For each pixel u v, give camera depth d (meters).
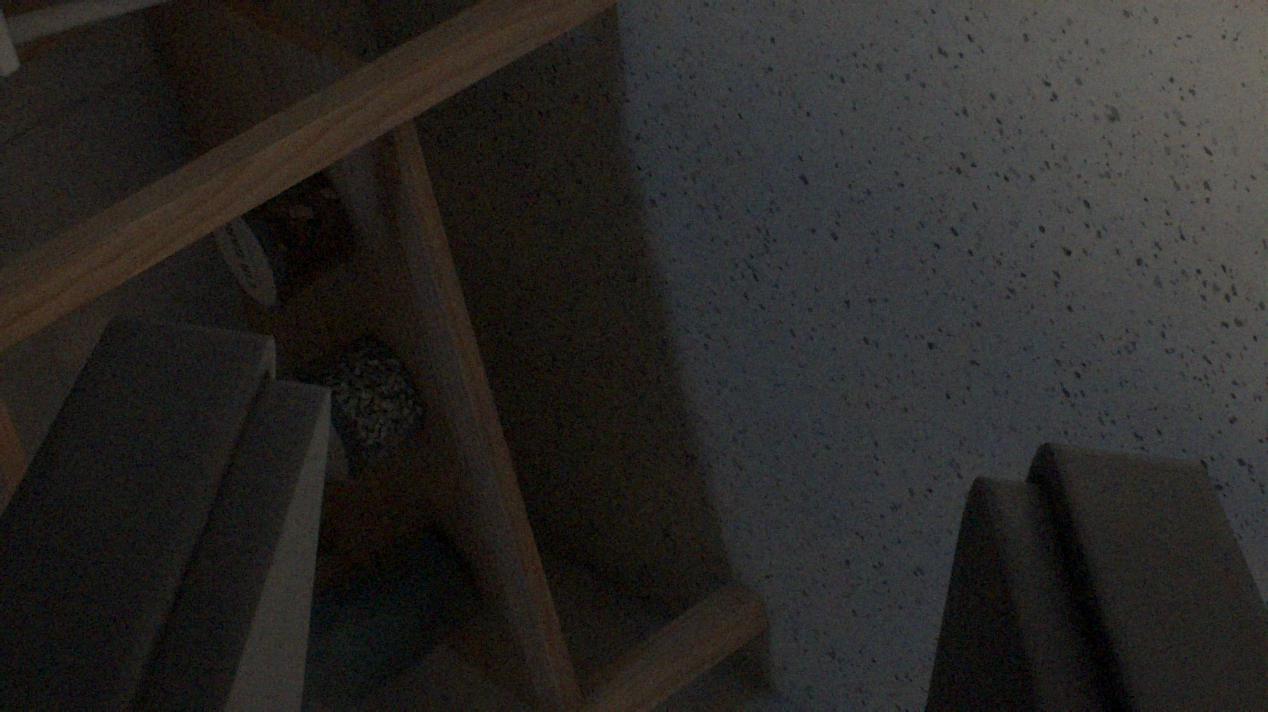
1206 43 1.825
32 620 0.070
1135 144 1.932
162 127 2.665
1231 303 1.932
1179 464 0.093
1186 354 2.000
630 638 2.890
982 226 2.123
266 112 2.480
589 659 2.874
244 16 2.422
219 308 2.767
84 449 0.080
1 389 2.633
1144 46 1.875
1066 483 0.090
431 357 2.448
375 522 2.757
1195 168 1.894
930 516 2.387
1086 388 2.117
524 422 2.948
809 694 2.731
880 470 2.416
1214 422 2.012
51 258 2.125
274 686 0.084
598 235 2.615
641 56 2.398
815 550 2.578
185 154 2.690
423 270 2.373
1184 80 1.860
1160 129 1.903
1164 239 1.957
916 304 2.246
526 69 2.571
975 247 2.143
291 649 0.089
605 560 2.955
